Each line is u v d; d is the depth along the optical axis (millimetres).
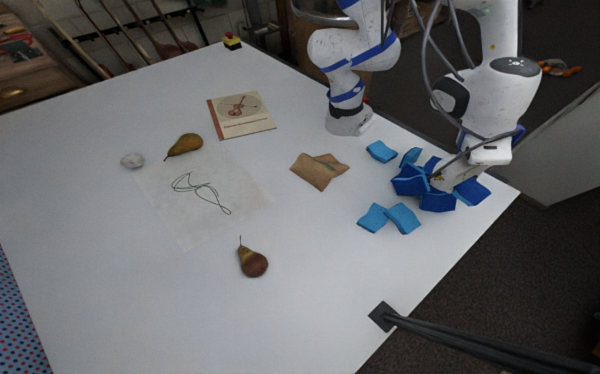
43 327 571
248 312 591
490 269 1392
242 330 570
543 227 1540
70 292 614
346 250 679
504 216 1581
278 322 580
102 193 778
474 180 580
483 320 1248
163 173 823
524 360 179
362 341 560
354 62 644
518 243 1480
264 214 740
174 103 1029
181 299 606
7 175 814
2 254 661
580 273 1383
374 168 841
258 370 529
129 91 1072
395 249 681
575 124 1169
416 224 693
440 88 447
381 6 517
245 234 703
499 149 424
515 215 1586
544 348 1183
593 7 3422
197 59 1221
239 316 586
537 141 1342
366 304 603
